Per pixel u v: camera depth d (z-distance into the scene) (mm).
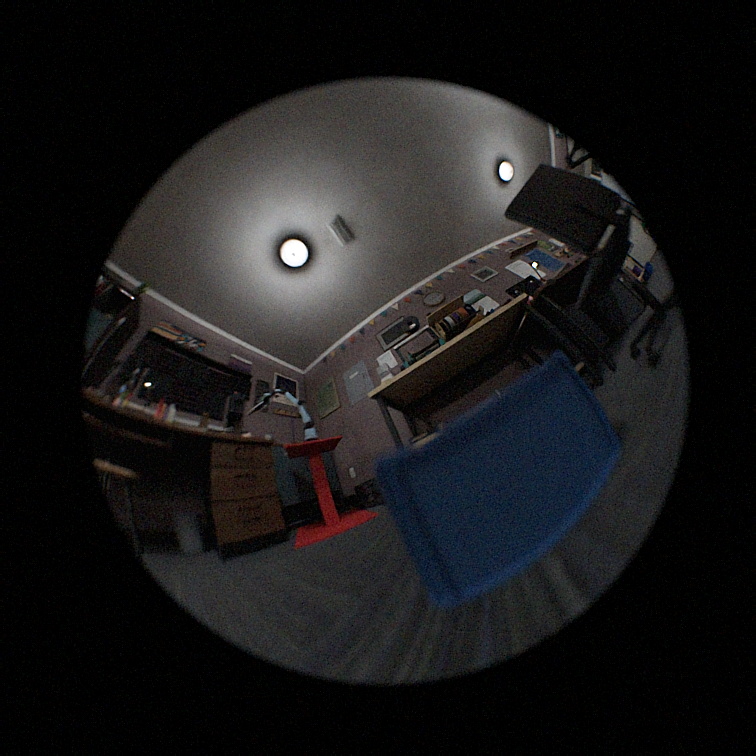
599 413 154
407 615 85
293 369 2479
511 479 181
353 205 975
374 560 303
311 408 2254
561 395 213
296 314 1774
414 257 1709
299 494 1026
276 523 574
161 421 283
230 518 384
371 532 537
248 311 1402
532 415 218
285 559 337
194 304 901
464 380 1358
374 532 528
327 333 2253
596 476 108
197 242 493
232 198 407
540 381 242
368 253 1493
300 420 2035
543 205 180
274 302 1501
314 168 530
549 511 127
